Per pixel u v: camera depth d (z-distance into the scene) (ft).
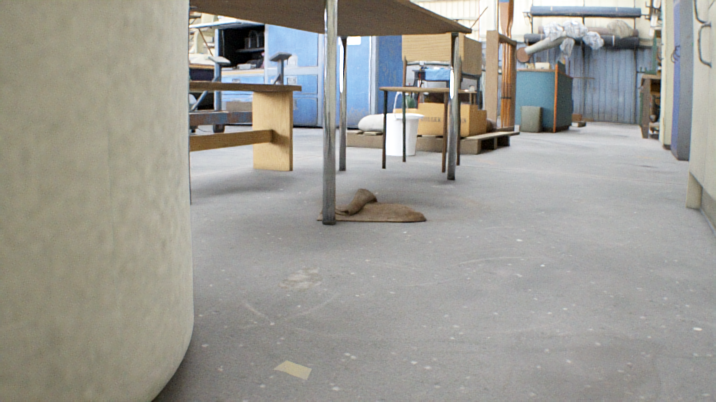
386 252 4.620
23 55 1.309
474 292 3.651
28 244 1.385
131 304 1.795
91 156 1.575
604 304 3.371
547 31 46.695
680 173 10.664
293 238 5.035
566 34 46.152
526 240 5.050
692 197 6.697
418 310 3.331
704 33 5.298
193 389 2.309
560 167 11.063
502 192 7.774
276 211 6.230
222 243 4.802
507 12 20.913
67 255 1.511
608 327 3.000
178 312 2.171
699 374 2.336
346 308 3.353
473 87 36.775
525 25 52.408
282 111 9.576
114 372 1.707
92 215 1.597
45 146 1.411
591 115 50.590
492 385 2.398
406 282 3.856
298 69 23.775
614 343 2.780
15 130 1.319
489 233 5.319
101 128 1.606
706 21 5.024
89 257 1.593
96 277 1.624
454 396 2.310
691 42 12.971
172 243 2.099
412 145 12.765
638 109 48.450
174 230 2.122
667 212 6.427
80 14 1.463
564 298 3.506
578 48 50.271
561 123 26.873
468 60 31.001
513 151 14.519
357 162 11.206
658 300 3.394
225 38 26.305
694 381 2.275
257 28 26.883
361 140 14.694
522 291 3.660
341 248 4.725
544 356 2.673
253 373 2.493
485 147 14.837
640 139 23.082
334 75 5.364
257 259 4.348
